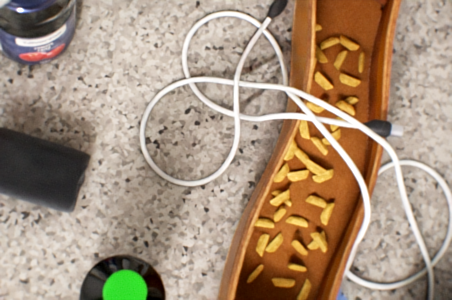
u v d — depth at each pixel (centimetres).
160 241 97.4
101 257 96.5
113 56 101.2
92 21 101.8
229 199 99.0
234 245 93.8
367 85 101.6
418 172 101.6
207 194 98.9
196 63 101.9
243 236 90.3
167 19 102.6
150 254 97.0
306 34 95.8
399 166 95.6
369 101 100.7
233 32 103.0
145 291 76.0
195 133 100.2
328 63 101.7
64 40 96.7
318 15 102.8
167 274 96.7
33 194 92.5
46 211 96.9
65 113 99.3
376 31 103.0
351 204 98.6
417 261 99.5
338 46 102.3
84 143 98.8
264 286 95.9
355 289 98.3
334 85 101.3
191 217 98.2
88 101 99.8
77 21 101.6
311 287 96.3
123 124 99.7
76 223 96.9
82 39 101.2
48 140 98.5
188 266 97.1
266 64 102.6
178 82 100.5
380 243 99.6
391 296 98.5
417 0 106.0
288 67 102.8
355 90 101.4
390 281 98.8
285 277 96.3
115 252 96.7
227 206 98.8
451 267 99.7
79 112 99.5
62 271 95.8
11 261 95.5
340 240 97.1
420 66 104.3
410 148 102.1
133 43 101.7
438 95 103.8
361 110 100.9
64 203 92.6
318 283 96.5
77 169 92.7
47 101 99.4
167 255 97.1
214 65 102.0
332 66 101.7
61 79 100.1
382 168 100.9
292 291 96.1
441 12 105.9
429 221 100.6
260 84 98.3
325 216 97.5
